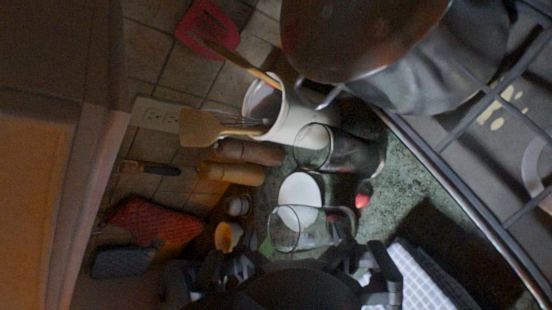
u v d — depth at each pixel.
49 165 0.171
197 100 0.592
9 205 0.179
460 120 0.418
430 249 0.416
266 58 0.586
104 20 0.266
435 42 0.254
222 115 0.648
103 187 0.237
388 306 0.174
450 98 0.351
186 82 0.552
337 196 0.559
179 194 0.786
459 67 0.298
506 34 0.324
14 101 0.141
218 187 0.836
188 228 0.841
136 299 0.922
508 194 0.356
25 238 0.207
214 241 0.874
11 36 0.170
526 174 0.341
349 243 0.225
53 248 0.255
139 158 0.640
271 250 0.662
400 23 0.244
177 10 0.452
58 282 0.301
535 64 0.347
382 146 0.503
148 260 0.900
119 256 0.819
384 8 0.252
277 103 0.605
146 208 0.703
